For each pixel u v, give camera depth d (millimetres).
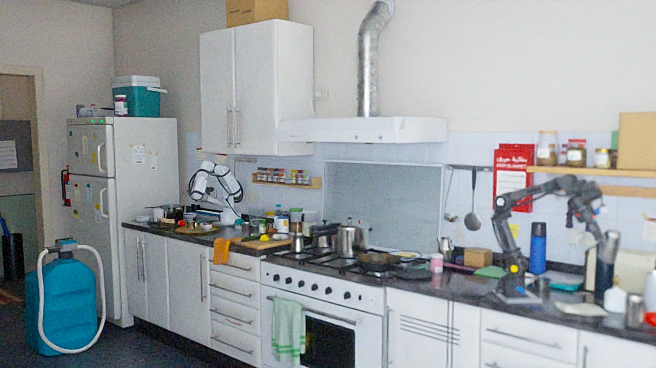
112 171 4227
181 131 4720
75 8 5046
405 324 2596
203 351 3804
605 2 2466
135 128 4347
